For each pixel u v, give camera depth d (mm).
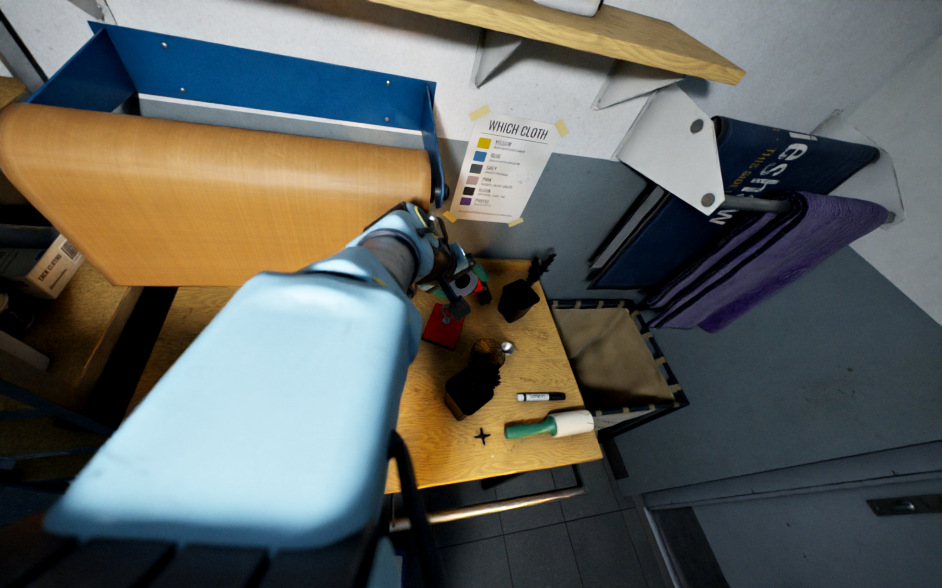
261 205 417
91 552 64
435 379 825
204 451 83
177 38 518
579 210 971
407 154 453
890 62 746
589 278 1278
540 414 831
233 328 114
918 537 808
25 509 1137
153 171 369
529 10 410
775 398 1000
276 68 570
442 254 411
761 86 744
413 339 165
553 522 1465
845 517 932
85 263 725
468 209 898
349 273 152
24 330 617
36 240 698
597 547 1445
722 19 622
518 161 800
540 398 841
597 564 1407
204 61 547
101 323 659
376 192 436
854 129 799
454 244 481
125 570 62
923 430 732
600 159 836
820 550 983
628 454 1565
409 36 567
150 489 76
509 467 740
